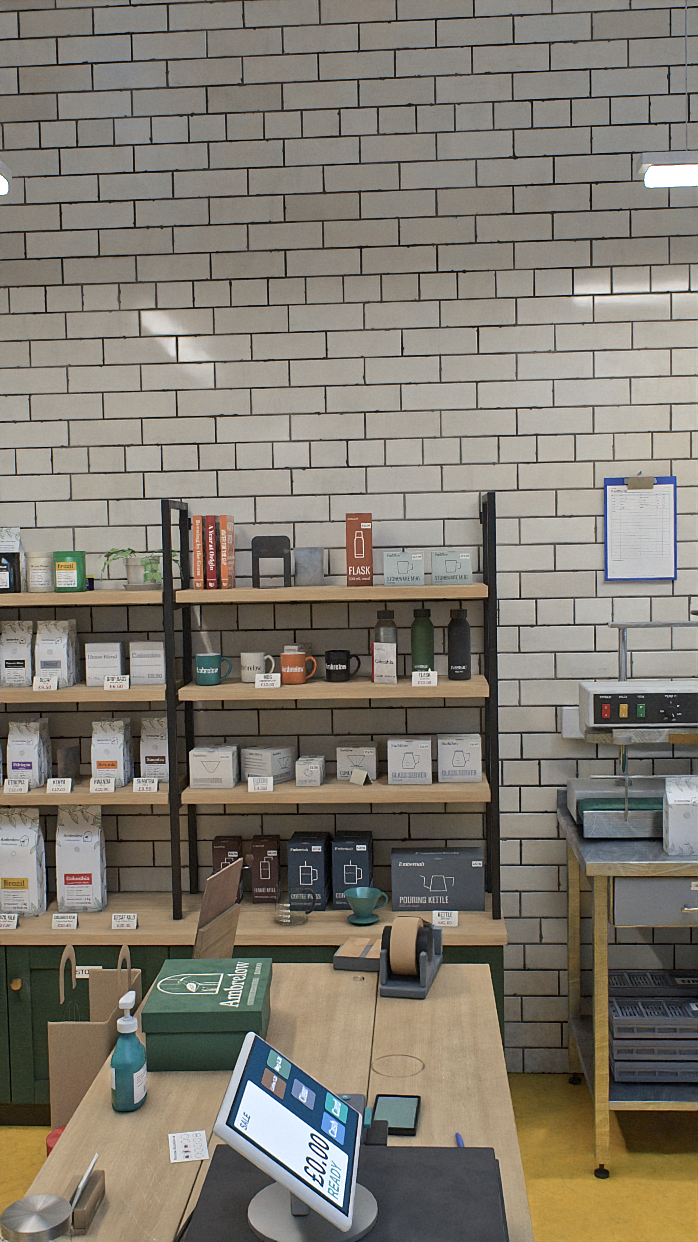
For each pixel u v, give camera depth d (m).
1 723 4.091
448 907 3.808
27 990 3.685
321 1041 2.137
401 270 3.917
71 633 3.919
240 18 3.900
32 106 3.958
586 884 4.002
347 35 3.882
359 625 3.996
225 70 3.913
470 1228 1.368
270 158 3.921
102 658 3.840
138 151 3.946
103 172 3.957
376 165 3.902
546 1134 3.634
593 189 3.865
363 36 3.880
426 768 3.791
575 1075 3.974
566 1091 3.915
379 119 3.892
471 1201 1.424
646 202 3.857
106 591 3.816
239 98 3.915
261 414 3.973
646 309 3.877
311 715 4.024
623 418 3.903
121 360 3.991
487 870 3.987
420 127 3.886
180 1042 2.024
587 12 3.833
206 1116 1.864
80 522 4.032
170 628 3.719
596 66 3.841
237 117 3.920
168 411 3.992
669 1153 3.507
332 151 3.908
